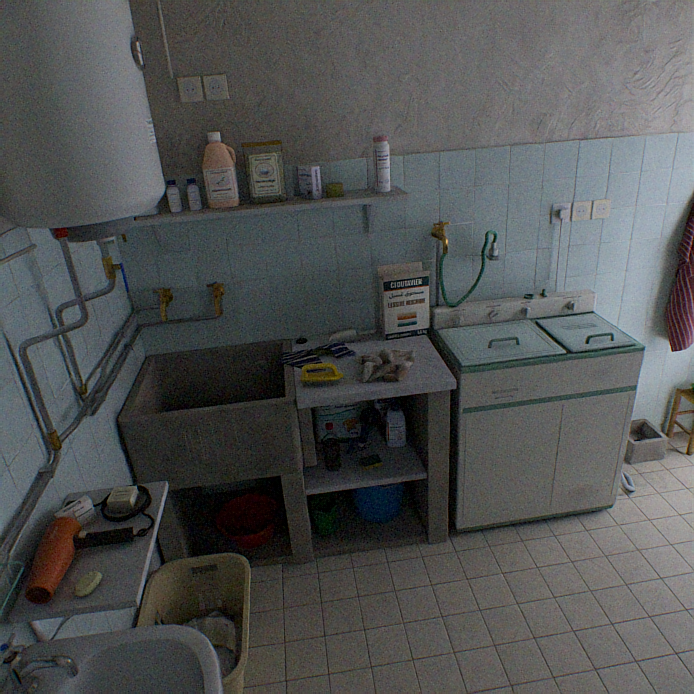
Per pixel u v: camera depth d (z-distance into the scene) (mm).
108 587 1165
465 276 2442
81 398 1646
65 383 1546
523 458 2275
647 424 2875
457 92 2116
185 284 2294
